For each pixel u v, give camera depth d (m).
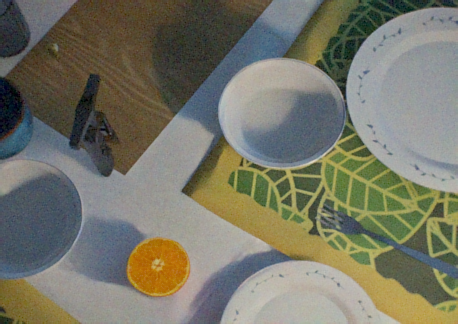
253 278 0.871
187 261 0.864
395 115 0.955
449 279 0.882
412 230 0.904
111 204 0.924
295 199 0.921
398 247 0.889
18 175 0.915
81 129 0.781
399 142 0.938
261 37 1.008
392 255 0.893
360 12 1.017
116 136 0.893
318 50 0.996
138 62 0.996
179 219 0.916
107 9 1.027
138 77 0.988
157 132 0.958
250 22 1.016
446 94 0.964
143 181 0.935
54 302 0.881
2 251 0.899
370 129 0.935
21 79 0.989
